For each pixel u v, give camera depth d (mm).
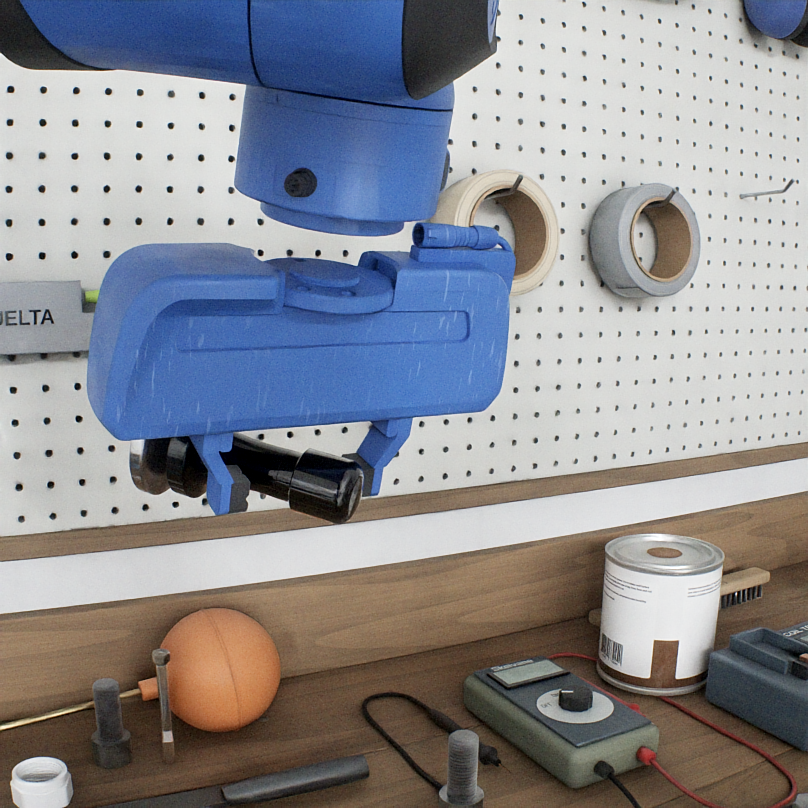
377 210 363
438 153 375
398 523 883
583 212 905
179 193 724
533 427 912
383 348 424
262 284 368
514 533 947
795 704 675
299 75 276
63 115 673
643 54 915
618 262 865
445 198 802
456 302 433
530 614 944
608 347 942
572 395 928
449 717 757
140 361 363
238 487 425
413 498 856
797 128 1036
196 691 678
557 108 875
